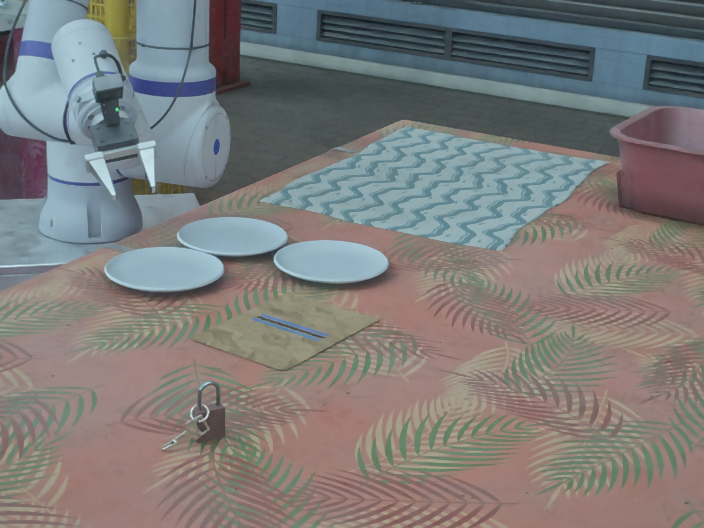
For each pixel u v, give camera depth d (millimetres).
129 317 1721
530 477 1369
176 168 2354
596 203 2302
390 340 1690
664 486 1364
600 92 6915
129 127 1986
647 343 1721
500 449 1424
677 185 2198
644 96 6806
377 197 2271
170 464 1359
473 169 2468
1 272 2317
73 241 2441
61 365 1572
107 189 1930
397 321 1751
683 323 1792
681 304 1860
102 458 1364
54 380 1533
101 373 1556
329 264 1925
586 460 1410
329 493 1319
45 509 1265
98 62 2028
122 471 1341
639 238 2130
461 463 1390
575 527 1280
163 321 1713
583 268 1982
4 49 4119
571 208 2267
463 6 7237
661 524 1292
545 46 7064
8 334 1651
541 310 1813
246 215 2146
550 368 1631
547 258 2017
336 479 1346
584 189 2380
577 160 2562
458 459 1398
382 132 2702
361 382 1567
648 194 2234
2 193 4313
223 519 1263
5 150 4242
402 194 2295
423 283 1890
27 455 1362
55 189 2449
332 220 2143
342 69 7566
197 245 1973
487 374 1605
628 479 1375
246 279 1871
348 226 2117
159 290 1777
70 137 2171
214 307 1767
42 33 2179
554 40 6956
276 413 1480
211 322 1718
